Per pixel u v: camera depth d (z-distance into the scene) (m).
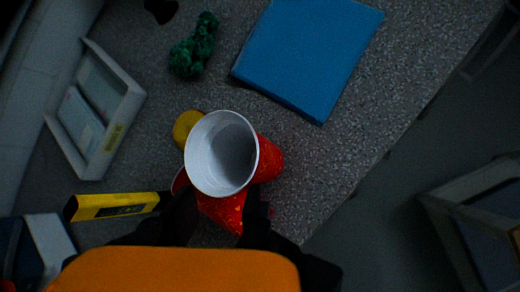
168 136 0.398
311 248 1.209
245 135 0.294
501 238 0.302
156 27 0.425
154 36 0.425
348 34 0.294
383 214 1.097
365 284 1.107
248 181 0.218
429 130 1.043
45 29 0.439
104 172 0.450
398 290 1.053
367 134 0.286
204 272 0.092
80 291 0.082
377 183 1.114
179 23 0.404
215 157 0.279
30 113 0.521
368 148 0.285
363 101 0.289
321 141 0.305
